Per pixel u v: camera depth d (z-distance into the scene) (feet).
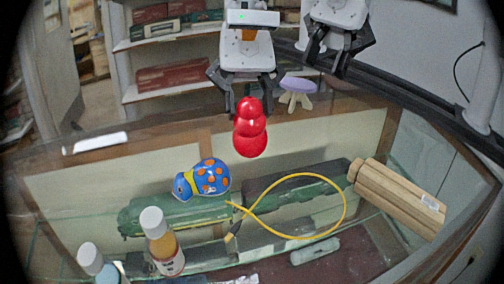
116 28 5.235
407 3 3.289
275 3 5.960
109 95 9.905
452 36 2.526
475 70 2.231
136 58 5.852
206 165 1.193
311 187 2.083
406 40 3.590
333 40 6.050
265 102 1.389
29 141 5.251
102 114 8.473
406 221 1.015
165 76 5.649
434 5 2.697
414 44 3.418
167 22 5.030
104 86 10.887
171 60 6.249
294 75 6.464
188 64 5.689
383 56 4.330
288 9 5.995
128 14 5.143
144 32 4.953
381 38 4.258
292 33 6.910
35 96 4.892
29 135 5.330
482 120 1.467
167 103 6.858
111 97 9.708
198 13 5.168
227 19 1.142
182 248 2.263
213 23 5.418
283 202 2.064
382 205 1.110
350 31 1.090
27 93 4.724
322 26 1.231
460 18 2.254
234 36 1.329
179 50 6.182
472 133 1.507
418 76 3.501
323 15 1.155
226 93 1.330
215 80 1.326
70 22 10.402
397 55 3.924
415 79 3.591
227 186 1.231
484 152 1.466
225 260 2.233
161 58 6.119
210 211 1.847
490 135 1.473
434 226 0.885
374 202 1.145
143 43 4.758
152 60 6.054
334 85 4.167
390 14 3.812
